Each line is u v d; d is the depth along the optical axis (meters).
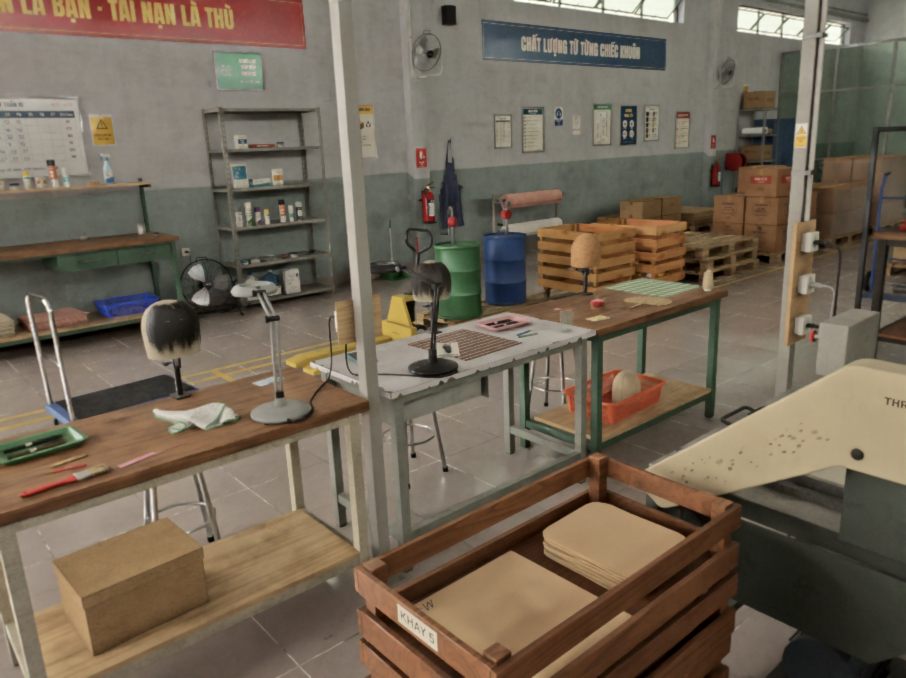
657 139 12.169
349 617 2.471
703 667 1.417
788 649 1.684
